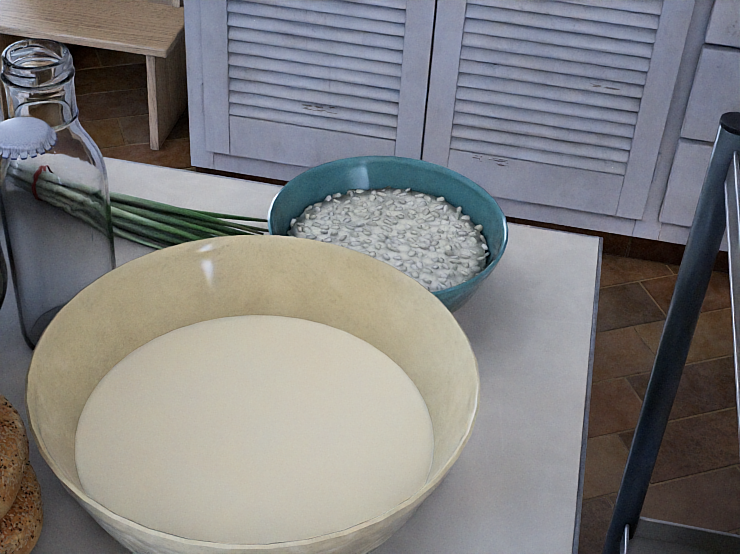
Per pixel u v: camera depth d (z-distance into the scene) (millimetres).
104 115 2447
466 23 1927
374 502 606
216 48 2040
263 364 682
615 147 2005
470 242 792
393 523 556
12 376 733
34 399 593
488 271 739
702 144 1973
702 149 1974
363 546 562
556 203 2093
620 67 1915
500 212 788
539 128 2017
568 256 859
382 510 603
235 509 598
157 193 892
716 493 1731
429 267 766
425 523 660
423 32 1944
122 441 630
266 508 600
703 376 1926
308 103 2081
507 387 749
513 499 677
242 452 628
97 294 660
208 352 687
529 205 2133
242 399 659
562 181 2063
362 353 693
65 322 640
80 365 648
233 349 690
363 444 637
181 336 696
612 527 976
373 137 2089
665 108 1940
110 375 668
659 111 1946
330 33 1986
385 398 665
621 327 2012
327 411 655
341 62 2014
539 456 704
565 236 878
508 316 803
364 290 695
